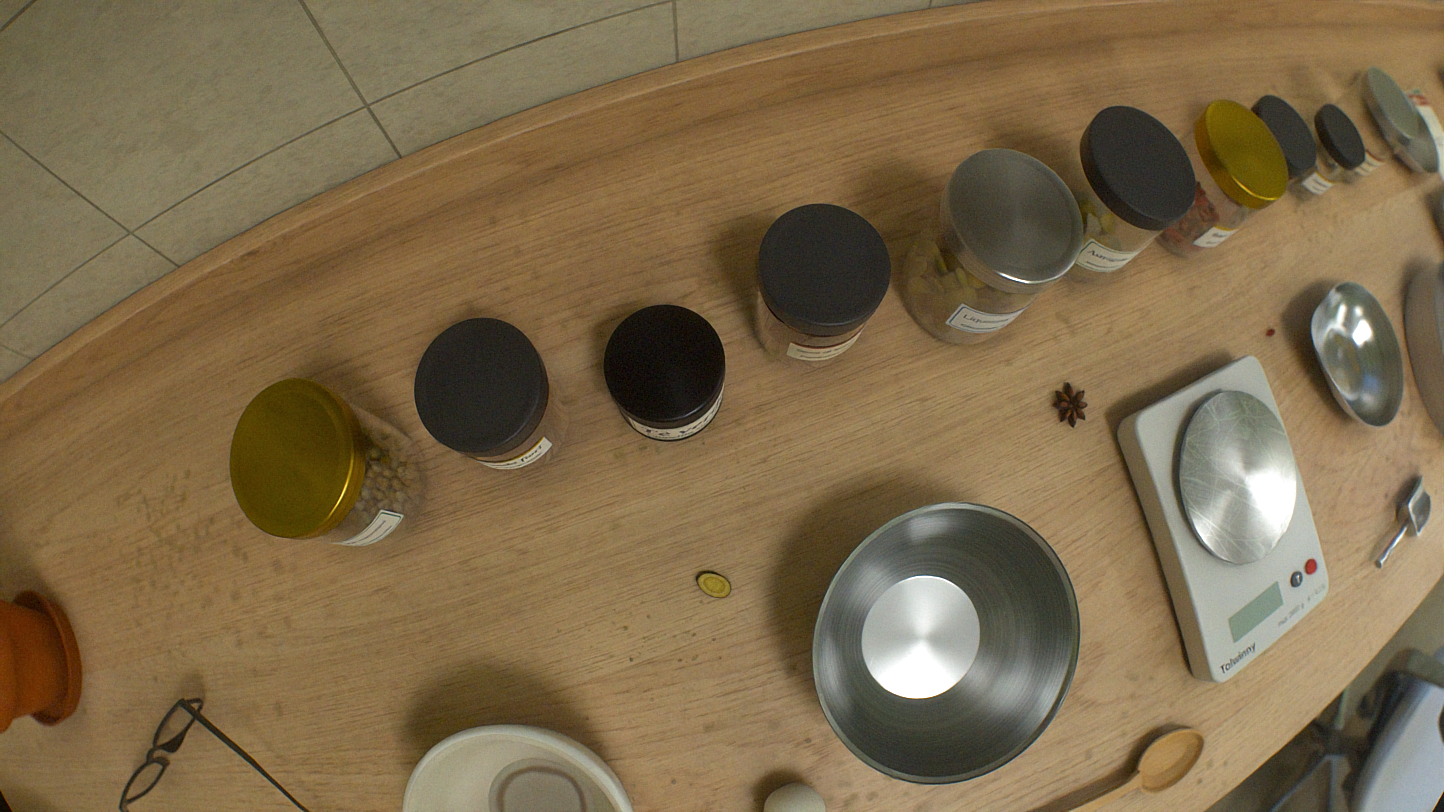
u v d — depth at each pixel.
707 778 0.405
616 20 0.403
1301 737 1.131
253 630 0.416
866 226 0.400
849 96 0.525
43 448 0.440
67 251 0.335
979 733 0.384
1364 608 0.428
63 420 0.447
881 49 0.489
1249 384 0.442
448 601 0.428
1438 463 0.461
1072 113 0.531
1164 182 0.386
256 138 0.357
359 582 0.429
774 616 0.432
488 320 0.382
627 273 0.485
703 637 0.428
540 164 0.487
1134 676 0.421
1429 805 0.650
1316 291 0.501
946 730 0.395
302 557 0.431
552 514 0.444
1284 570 0.407
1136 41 0.560
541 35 0.391
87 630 0.403
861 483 0.453
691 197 0.500
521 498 0.446
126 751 0.380
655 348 0.409
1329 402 0.474
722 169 0.506
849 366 0.472
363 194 0.433
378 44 0.340
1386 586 0.432
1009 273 0.366
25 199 0.273
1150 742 0.408
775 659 0.425
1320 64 0.582
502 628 0.425
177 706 0.352
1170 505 0.419
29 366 0.397
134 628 0.408
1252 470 0.415
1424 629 1.236
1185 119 0.538
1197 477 0.414
